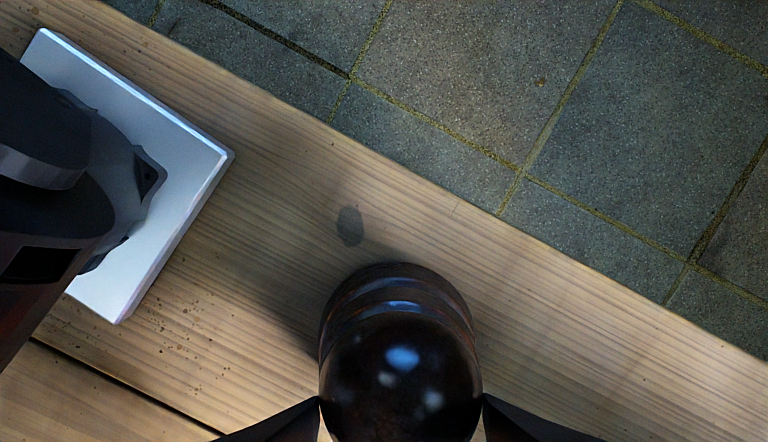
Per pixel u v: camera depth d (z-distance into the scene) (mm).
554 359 259
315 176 248
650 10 1003
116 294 240
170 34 1015
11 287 118
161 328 259
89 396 264
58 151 130
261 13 1008
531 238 252
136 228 236
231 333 259
